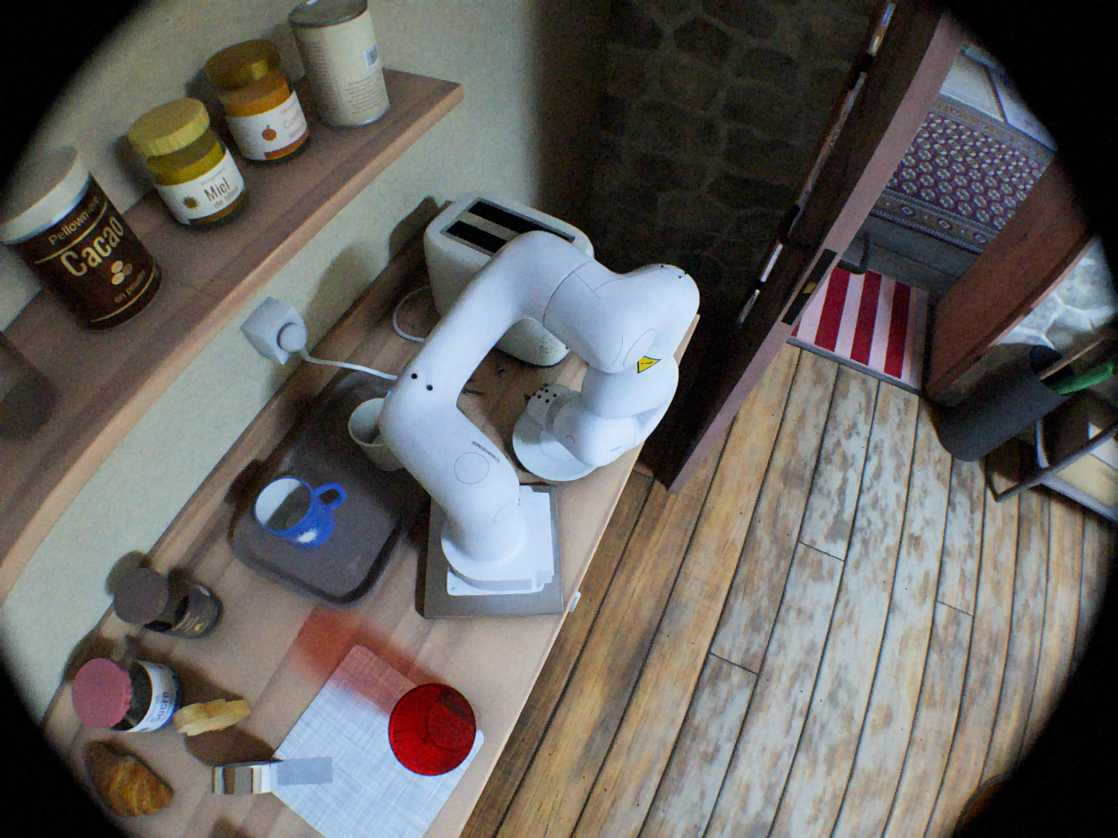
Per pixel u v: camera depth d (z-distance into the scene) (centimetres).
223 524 74.0
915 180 257.1
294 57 54.7
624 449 67.5
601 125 161.1
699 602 151.7
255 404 74.3
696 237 180.0
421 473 48.2
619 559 158.3
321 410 81.4
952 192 253.8
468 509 46.4
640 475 171.7
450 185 98.2
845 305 209.7
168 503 65.4
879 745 131.0
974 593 151.5
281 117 44.1
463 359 50.6
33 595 49.3
